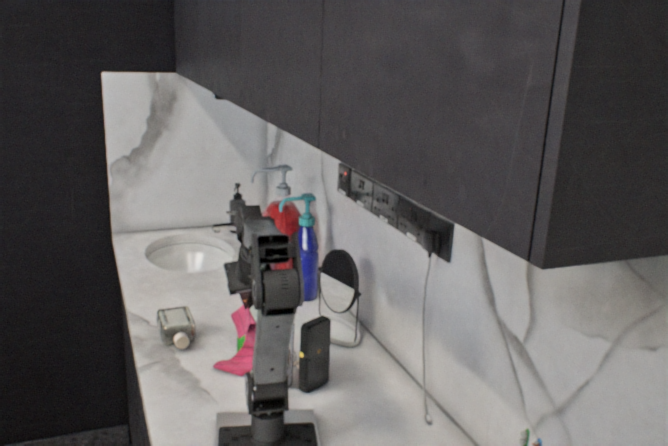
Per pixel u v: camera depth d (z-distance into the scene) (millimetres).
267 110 1274
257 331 1126
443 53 653
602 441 967
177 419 1339
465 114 624
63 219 2406
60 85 2273
